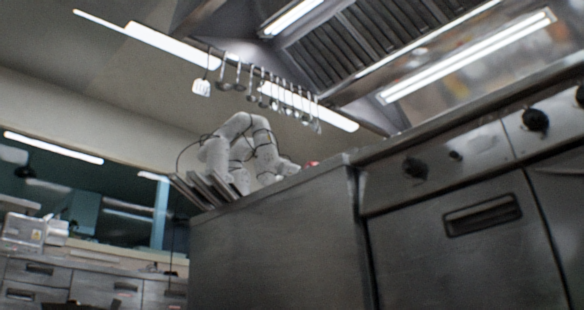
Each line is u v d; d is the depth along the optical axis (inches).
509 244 27.97
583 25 94.32
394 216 37.02
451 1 82.96
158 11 112.97
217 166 56.99
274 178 70.93
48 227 98.23
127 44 124.81
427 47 90.29
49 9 107.22
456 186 33.46
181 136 170.99
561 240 25.40
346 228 38.69
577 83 26.79
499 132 32.15
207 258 53.82
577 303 22.58
